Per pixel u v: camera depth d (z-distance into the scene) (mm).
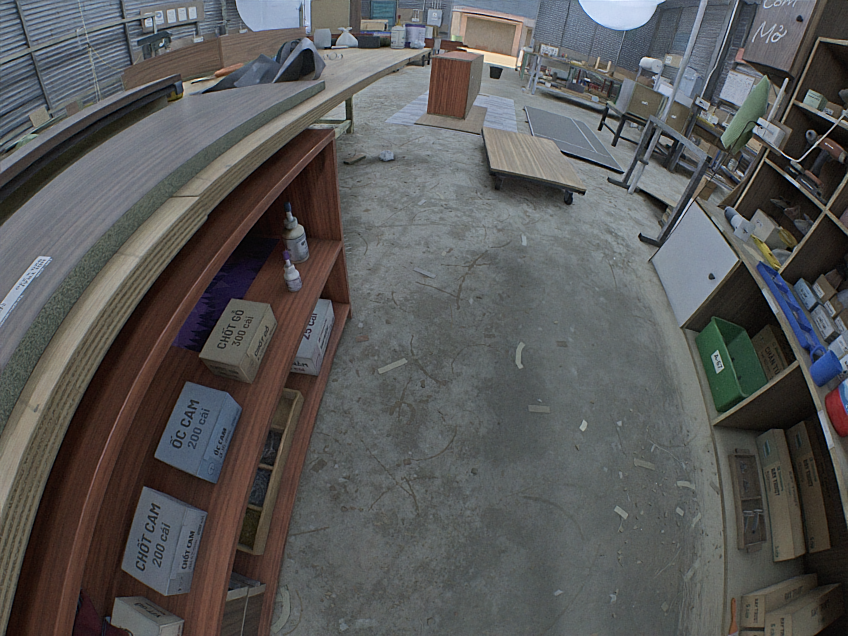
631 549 602
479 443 804
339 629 467
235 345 483
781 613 245
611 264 1399
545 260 1347
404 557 600
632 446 807
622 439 823
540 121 3045
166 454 345
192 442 366
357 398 858
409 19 8456
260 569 480
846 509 208
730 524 585
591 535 639
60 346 100
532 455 788
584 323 1122
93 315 116
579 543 627
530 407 882
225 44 750
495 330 1061
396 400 867
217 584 288
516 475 750
